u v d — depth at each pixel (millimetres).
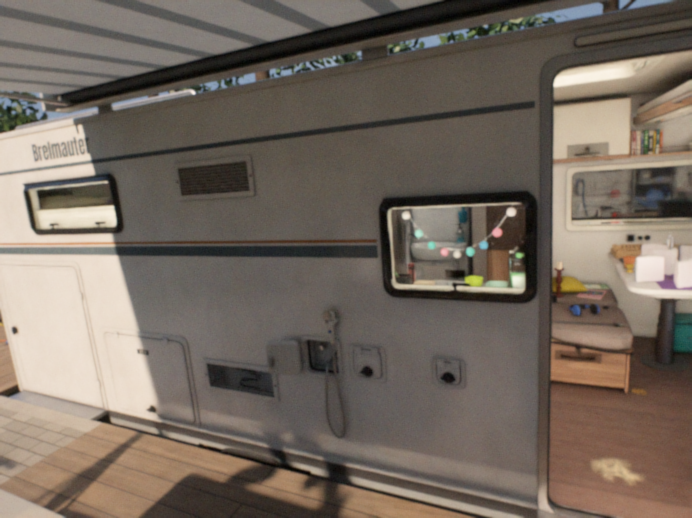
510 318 1824
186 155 2370
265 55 1963
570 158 3336
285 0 1431
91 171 2714
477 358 1920
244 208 2280
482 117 1710
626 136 3154
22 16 1326
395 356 2088
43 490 2330
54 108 2570
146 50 1846
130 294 2796
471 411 1983
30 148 2923
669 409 2600
